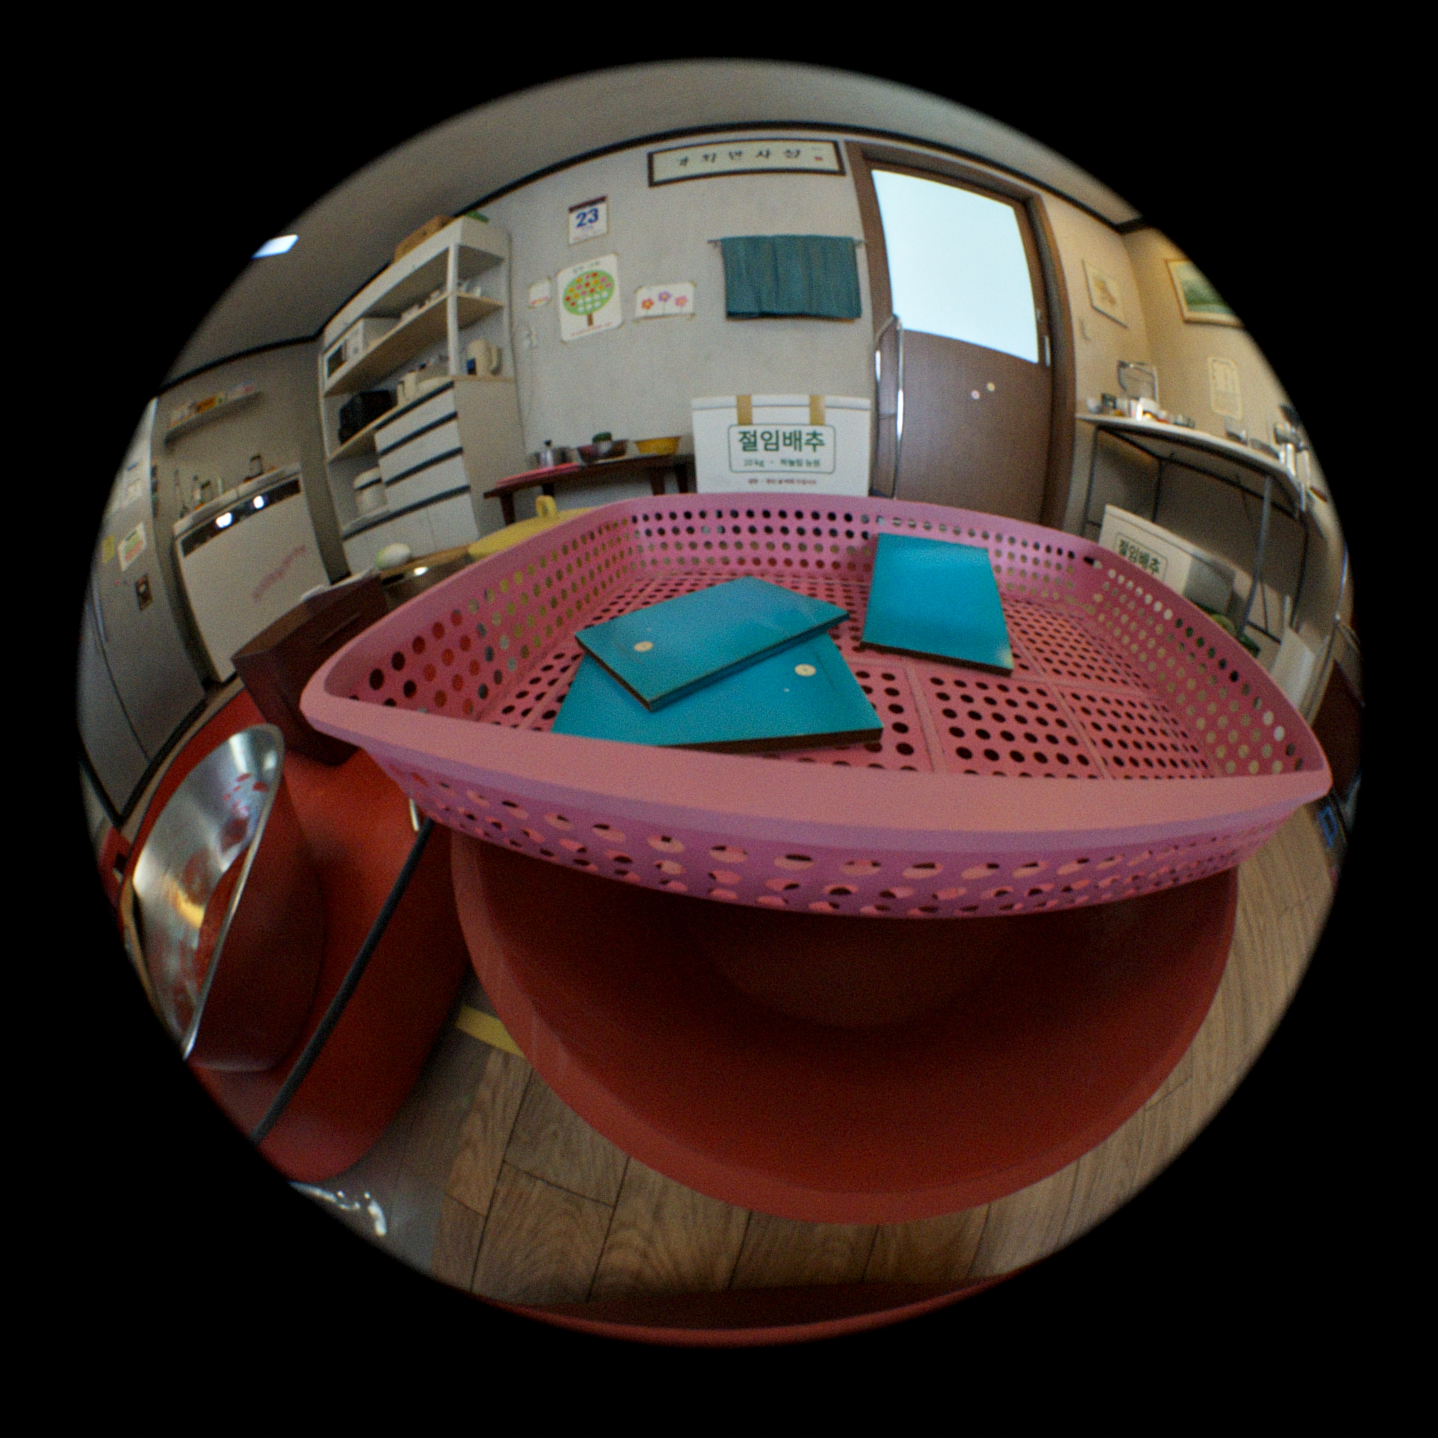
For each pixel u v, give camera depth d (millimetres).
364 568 1559
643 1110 69
